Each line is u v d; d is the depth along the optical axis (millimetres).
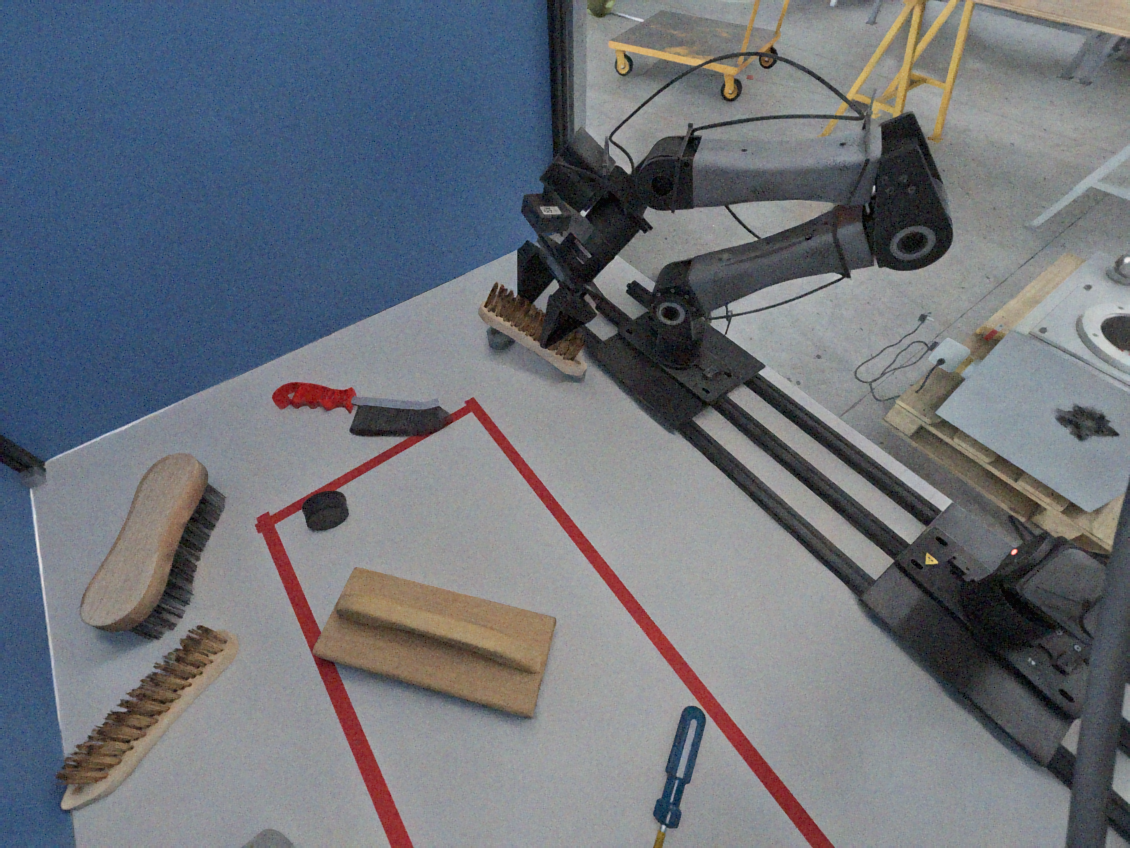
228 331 745
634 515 643
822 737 497
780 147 512
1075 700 482
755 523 634
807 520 615
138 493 580
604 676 533
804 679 528
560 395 764
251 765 491
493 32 706
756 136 2875
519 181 888
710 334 800
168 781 484
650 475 678
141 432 734
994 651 513
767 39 3239
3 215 528
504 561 610
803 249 551
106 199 569
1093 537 1315
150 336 686
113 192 569
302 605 582
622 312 843
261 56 573
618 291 906
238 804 473
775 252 575
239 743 502
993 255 2187
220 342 748
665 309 671
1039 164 2640
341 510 619
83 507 662
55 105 501
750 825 458
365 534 634
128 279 630
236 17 540
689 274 636
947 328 1923
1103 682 72
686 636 556
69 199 551
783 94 3208
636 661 541
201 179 611
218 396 773
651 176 544
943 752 489
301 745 500
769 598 579
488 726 507
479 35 698
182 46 529
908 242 505
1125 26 1813
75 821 467
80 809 473
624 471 682
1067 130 2860
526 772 484
